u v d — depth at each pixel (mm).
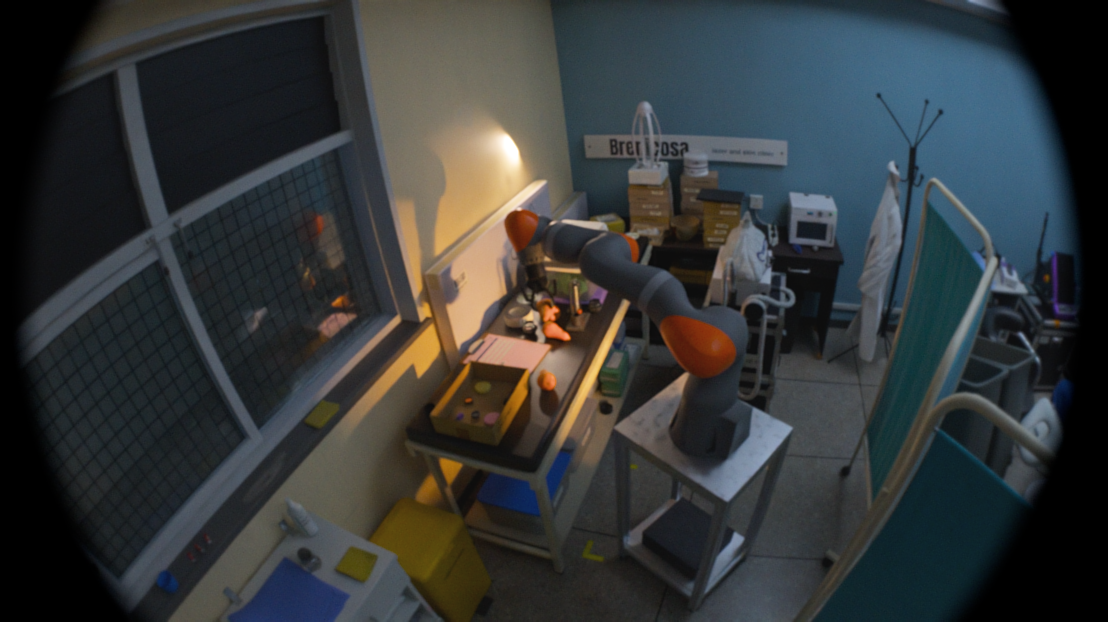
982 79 1889
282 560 1163
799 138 2714
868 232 2792
